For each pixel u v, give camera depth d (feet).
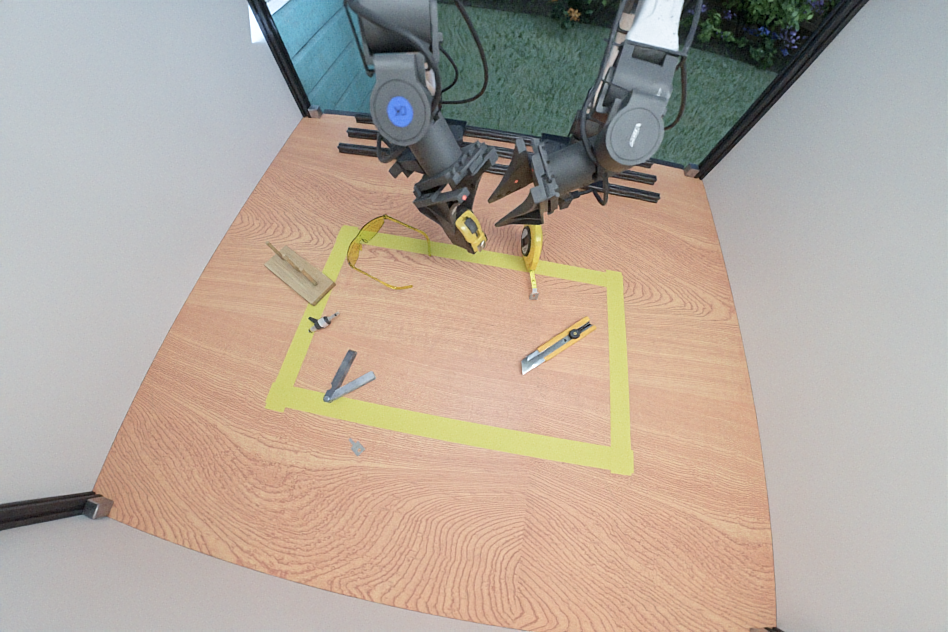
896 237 1.035
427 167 1.088
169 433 1.481
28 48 0.815
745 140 1.984
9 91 0.802
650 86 0.903
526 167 1.188
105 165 1.207
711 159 2.238
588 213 2.208
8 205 0.884
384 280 1.906
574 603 1.268
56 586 0.779
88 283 1.237
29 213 0.959
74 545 1.004
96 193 1.197
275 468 1.448
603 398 1.656
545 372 1.705
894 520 0.889
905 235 1.000
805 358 1.405
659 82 0.893
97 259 1.259
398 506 1.408
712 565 1.332
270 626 0.958
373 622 1.112
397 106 0.751
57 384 1.153
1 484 0.944
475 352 1.737
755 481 1.493
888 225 1.070
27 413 1.038
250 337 1.719
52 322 1.109
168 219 1.586
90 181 1.161
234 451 1.468
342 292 1.861
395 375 1.665
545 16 9.970
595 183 2.224
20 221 0.934
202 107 1.629
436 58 0.844
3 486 0.951
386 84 0.711
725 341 1.827
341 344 1.725
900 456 0.922
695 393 1.684
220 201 1.918
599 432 1.581
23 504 1.005
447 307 1.846
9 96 0.806
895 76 1.015
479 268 1.969
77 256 1.171
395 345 1.735
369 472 1.463
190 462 1.432
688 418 1.625
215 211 1.896
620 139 0.832
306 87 2.985
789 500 1.339
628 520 1.413
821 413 1.276
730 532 1.392
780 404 1.502
